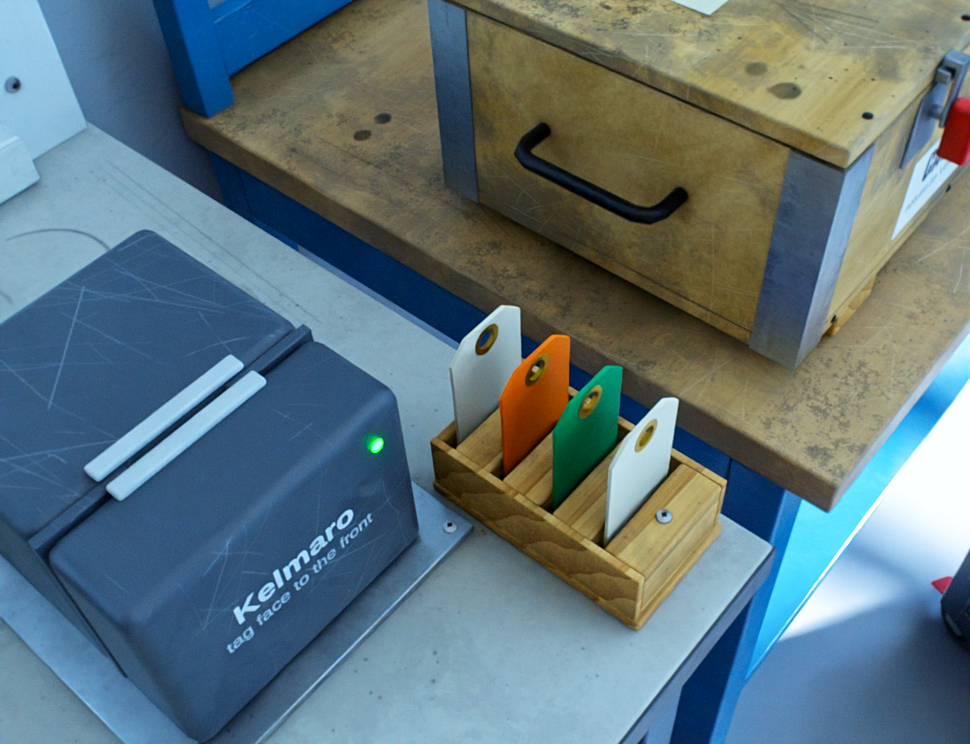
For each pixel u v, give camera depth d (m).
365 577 0.529
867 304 0.710
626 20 0.608
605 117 0.624
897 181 0.624
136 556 0.420
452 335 0.824
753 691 1.463
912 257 0.735
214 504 0.434
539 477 0.532
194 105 0.872
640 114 0.604
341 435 0.455
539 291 0.732
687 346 0.694
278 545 0.453
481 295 0.749
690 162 0.602
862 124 0.539
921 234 0.749
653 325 0.707
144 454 0.458
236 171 0.896
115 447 0.450
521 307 0.726
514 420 0.516
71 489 0.443
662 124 0.598
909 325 0.696
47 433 0.462
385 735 0.499
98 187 0.762
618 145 0.632
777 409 0.658
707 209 0.616
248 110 0.879
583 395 0.484
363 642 0.529
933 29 0.588
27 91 0.754
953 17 0.594
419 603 0.541
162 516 0.432
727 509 0.720
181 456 0.450
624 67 0.590
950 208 0.764
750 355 0.687
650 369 0.683
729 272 0.636
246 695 0.495
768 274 0.614
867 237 0.634
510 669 0.517
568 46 0.609
